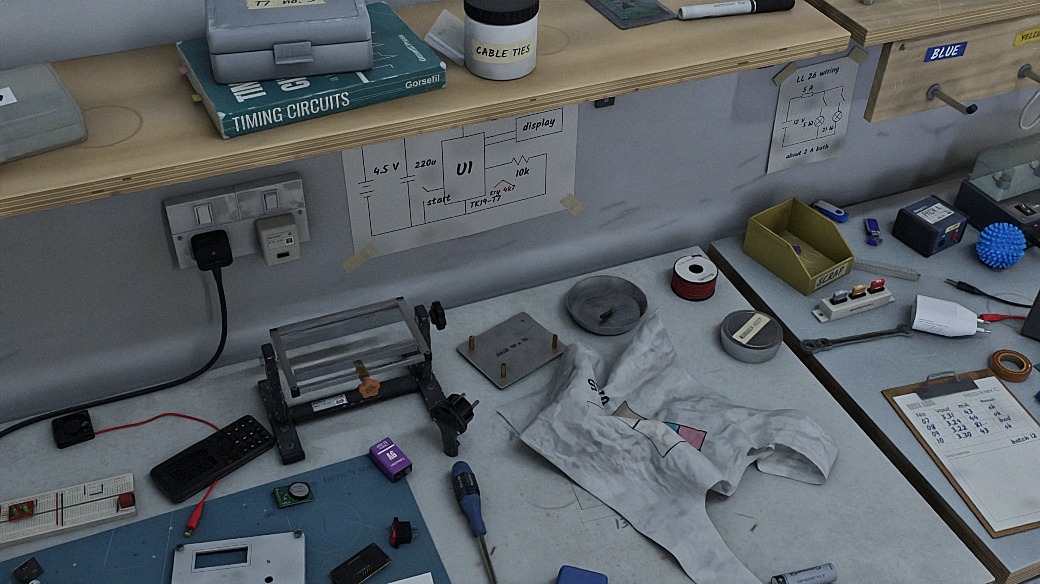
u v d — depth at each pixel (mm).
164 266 1169
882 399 1248
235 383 1244
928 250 1452
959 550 1083
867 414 1229
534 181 1306
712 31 1058
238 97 889
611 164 1342
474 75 977
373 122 908
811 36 1055
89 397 1240
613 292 1384
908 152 1565
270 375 1128
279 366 1268
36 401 1213
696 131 1365
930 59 1142
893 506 1125
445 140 1212
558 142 1283
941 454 1178
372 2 1072
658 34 1051
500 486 1134
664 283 1407
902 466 1190
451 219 1289
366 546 1068
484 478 1142
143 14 987
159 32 1004
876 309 1375
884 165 1562
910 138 1547
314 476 1136
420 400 1230
